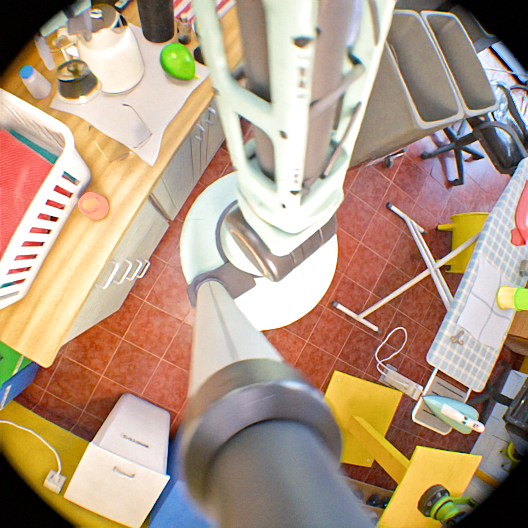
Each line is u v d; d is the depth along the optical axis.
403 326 2.005
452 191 2.098
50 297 0.710
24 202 0.647
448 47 1.185
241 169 0.240
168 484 1.190
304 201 0.232
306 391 0.090
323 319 1.860
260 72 0.146
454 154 2.103
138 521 1.064
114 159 0.743
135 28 0.742
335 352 1.884
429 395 1.014
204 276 0.551
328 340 1.871
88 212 0.686
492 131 1.526
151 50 0.756
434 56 1.036
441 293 1.304
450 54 1.196
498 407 2.284
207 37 0.135
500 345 1.103
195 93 0.789
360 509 0.052
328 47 0.129
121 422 1.285
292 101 0.132
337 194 0.267
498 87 1.531
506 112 1.599
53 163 0.688
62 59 0.699
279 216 0.256
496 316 1.091
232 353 0.126
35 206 0.510
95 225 0.735
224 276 0.560
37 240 0.608
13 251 0.502
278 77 0.124
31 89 0.640
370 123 1.250
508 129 1.385
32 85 0.627
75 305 0.725
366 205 1.922
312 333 1.844
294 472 0.060
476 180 2.161
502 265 1.095
